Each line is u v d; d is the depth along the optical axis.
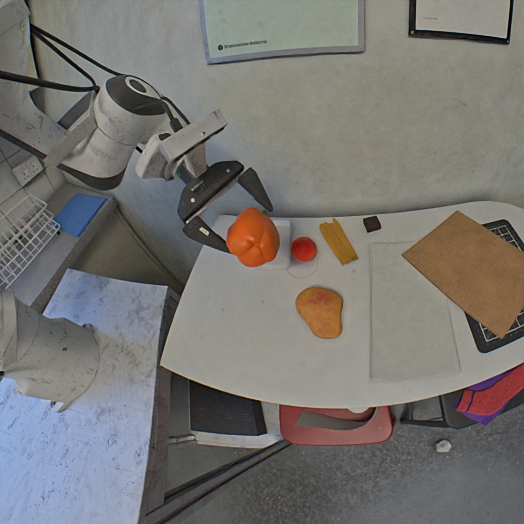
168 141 0.184
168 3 0.299
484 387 0.262
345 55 0.399
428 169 0.535
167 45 0.336
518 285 0.331
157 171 0.221
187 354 0.172
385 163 0.512
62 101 0.293
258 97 0.413
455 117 0.480
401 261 0.425
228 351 0.211
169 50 0.341
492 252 0.420
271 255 0.238
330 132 0.463
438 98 0.456
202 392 0.290
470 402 0.227
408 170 0.529
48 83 0.054
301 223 0.523
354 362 0.235
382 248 0.458
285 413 0.211
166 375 0.122
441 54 0.415
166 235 0.580
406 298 0.346
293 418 0.202
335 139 0.472
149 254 0.617
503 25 0.391
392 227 0.519
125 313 0.173
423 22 0.379
